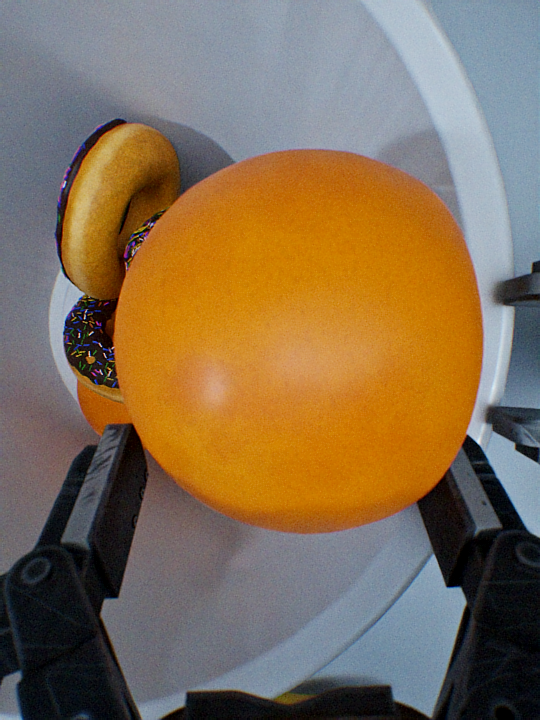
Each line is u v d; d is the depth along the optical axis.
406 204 0.089
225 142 0.268
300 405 0.081
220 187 0.095
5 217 0.288
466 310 0.087
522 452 0.123
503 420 0.121
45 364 0.370
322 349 0.079
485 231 0.133
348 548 0.158
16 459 0.278
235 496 0.096
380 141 0.164
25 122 0.239
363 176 0.091
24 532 0.231
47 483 0.278
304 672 0.139
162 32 0.192
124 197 0.236
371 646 0.420
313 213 0.084
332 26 0.145
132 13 0.184
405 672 0.424
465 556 0.096
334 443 0.083
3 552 0.212
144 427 0.102
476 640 0.068
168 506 0.287
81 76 0.221
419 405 0.084
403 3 0.126
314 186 0.088
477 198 0.132
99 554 0.093
